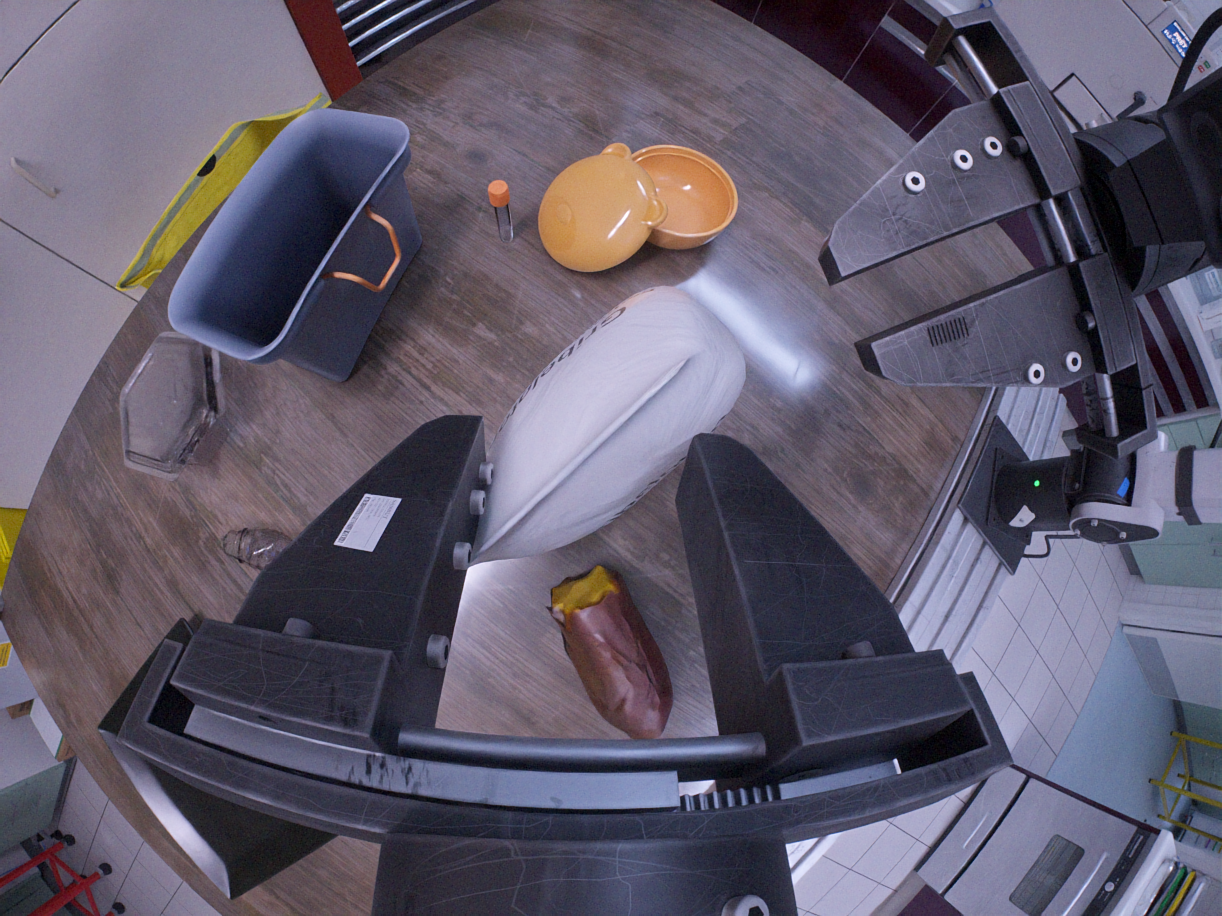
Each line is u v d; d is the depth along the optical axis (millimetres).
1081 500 269
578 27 448
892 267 448
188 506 340
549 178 413
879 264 116
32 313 372
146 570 325
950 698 55
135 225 487
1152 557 1283
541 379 133
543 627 368
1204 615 952
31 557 295
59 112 223
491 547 108
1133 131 55
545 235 378
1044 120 68
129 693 286
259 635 52
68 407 544
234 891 270
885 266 447
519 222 404
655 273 412
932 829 1259
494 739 58
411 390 377
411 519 84
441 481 93
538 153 416
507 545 114
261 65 477
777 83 469
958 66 85
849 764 64
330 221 344
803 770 61
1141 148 53
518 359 390
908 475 420
